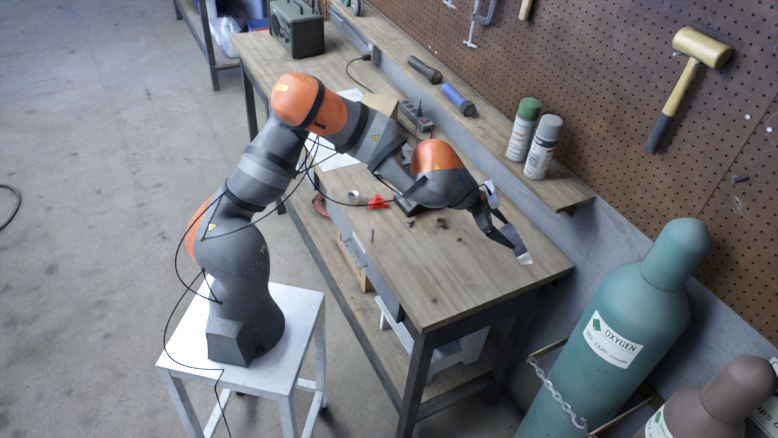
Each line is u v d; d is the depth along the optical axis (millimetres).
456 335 1673
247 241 1267
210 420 1969
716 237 1203
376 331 2295
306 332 1583
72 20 4937
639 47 1249
